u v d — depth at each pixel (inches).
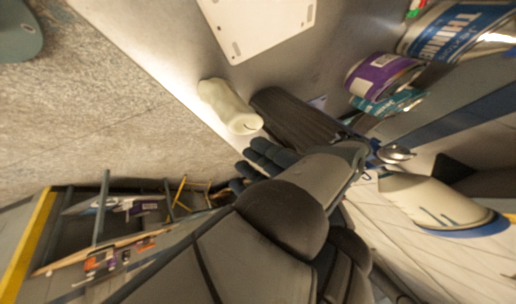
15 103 24.70
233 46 5.69
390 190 9.34
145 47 4.87
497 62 9.97
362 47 9.27
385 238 49.79
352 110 19.52
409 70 8.76
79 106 29.11
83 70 24.54
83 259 39.59
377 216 43.28
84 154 40.12
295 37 6.76
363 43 8.98
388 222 39.86
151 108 36.07
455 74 11.92
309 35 6.98
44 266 33.85
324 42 7.70
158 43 4.91
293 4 5.23
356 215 60.12
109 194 58.45
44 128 30.05
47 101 26.27
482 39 7.41
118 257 47.55
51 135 31.89
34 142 31.73
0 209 44.79
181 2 4.29
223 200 136.89
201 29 5.06
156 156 54.66
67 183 47.70
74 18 19.50
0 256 35.11
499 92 10.72
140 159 52.29
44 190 44.37
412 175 9.13
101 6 3.77
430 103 14.58
